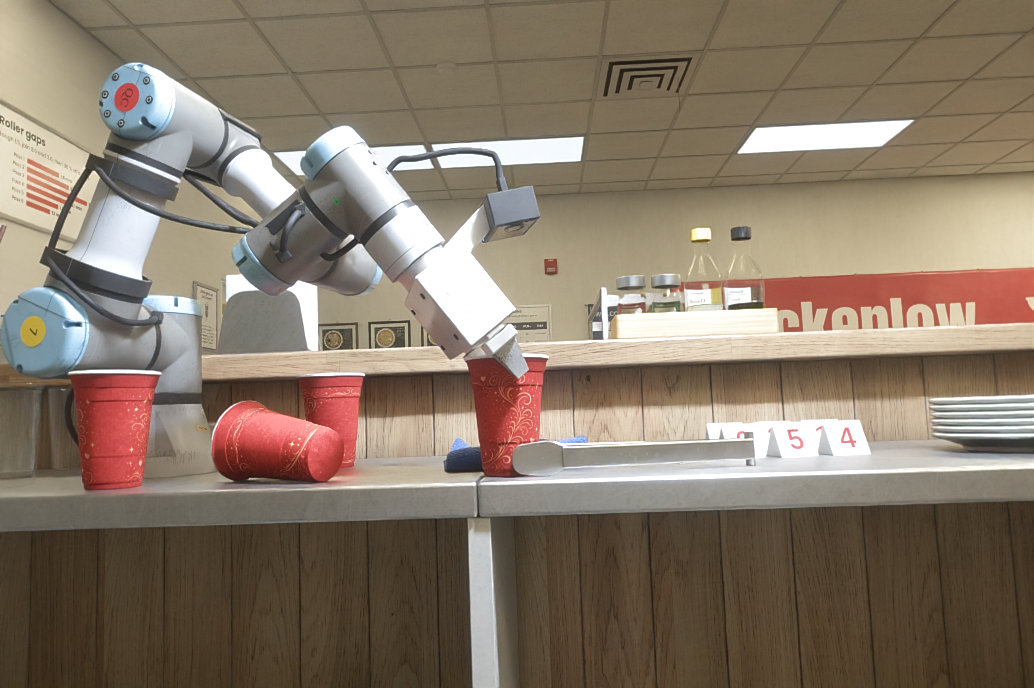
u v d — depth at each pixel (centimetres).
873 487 61.3
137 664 102.2
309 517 63.2
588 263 696.6
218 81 445.1
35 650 103.0
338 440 69.6
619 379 102.8
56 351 70.2
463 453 74.7
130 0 356.7
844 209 690.5
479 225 69.4
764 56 438.1
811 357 97.2
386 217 65.8
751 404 101.7
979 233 682.9
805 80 473.0
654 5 377.9
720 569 99.9
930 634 98.0
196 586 102.8
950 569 98.6
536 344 98.8
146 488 68.2
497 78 452.9
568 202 702.7
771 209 693.5
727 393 102.0
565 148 578.7
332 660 101.1
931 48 435.6
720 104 506.3
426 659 100.5
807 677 98.2
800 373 101.8
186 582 102.9
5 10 324.5
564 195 703.5
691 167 638.9
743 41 419.0
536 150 580.8
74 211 366.3
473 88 467.3
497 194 68.1
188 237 484.9
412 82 455.8
